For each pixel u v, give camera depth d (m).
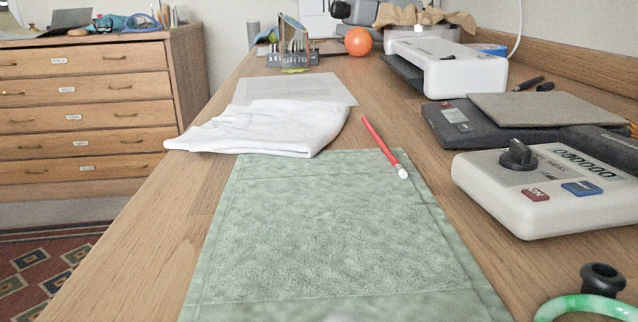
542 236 0.283
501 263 0.272
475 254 0.282
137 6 2.400
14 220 1.900
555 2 0.837
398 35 1.030
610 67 0.671
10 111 1.889
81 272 0.280
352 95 0.719
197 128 0.551
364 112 0.617
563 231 0.284
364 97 0.702
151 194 0.388
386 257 0.277
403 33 1.019
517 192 0.292
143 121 1.937
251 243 0.298
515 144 0.334
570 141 0.365
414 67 0.764
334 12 1.187
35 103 1.881
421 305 0.234
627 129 0.436
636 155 0.310
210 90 2.607
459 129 0.469
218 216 0.336
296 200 0.357
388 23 1.039
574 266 0.265
